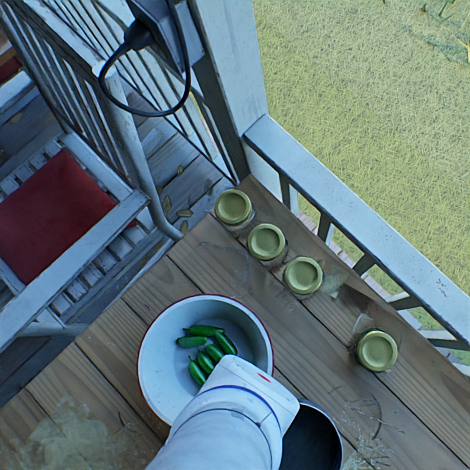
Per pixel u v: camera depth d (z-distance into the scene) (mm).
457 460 896
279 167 882
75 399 932
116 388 936
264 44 1963
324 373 935
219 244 995
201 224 1005
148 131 1875
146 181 1084
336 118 1885
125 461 906
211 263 986
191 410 596
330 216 862
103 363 946
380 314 957
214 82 721
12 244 1293
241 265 984
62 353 952
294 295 969
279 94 1913
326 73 1929
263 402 617
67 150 1864
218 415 513
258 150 895
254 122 904
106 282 1330
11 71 1301
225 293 972
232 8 588
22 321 1052
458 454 898
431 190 1814
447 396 921
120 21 958
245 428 496
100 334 959
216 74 680
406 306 1053
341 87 1914
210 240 997
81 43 758
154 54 948
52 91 1169
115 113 826
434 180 1822
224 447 405
